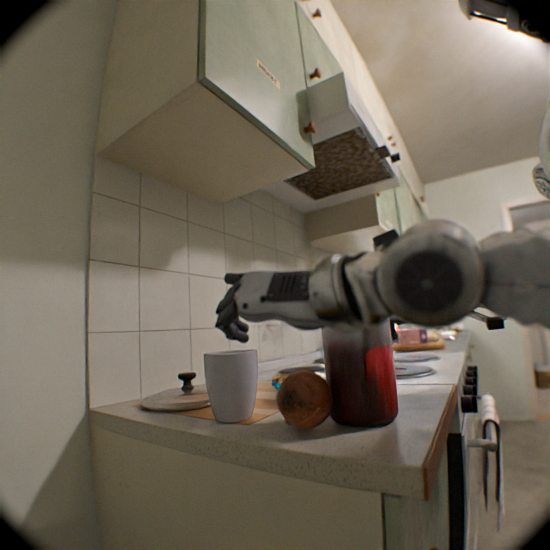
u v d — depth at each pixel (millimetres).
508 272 174
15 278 511
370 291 219
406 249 196
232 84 544
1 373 470
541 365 5132
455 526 569
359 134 909
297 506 325
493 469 1848
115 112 636
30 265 535
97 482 551
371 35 1503
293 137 725
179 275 821
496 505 1441
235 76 556
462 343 1479
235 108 566
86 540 520
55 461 514
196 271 874
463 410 617
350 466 299
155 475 457
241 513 364
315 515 312
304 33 918
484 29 1413
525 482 1595
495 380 2837
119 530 504
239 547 360
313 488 317
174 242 823
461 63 1679
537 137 2437
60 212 593
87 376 594
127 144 640
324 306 238
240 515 364
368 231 1393
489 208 3002
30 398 501
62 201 598
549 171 477
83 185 640
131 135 611
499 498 659
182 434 430
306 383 396
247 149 701
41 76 573
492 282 181
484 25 1386
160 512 445
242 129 628
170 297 787
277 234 1272
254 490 357
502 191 2943
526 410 2657
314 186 1240
